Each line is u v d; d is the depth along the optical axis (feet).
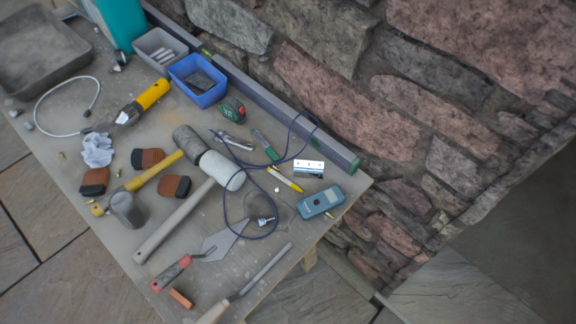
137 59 3.891
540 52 1.613
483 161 2.279
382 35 2.208
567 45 1.526
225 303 2.422
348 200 3.033
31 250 5.413
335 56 2.604
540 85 1.710
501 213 5.755
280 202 3.015
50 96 3.600
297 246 2.817
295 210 2.979
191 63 3.680
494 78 1.835
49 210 5.700
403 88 2.410
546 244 5.488
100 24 3.820
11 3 8.478
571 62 1.554
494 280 5.194
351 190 3.083
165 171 3.158
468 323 4.881
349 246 5.155
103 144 3.257
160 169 3.059
